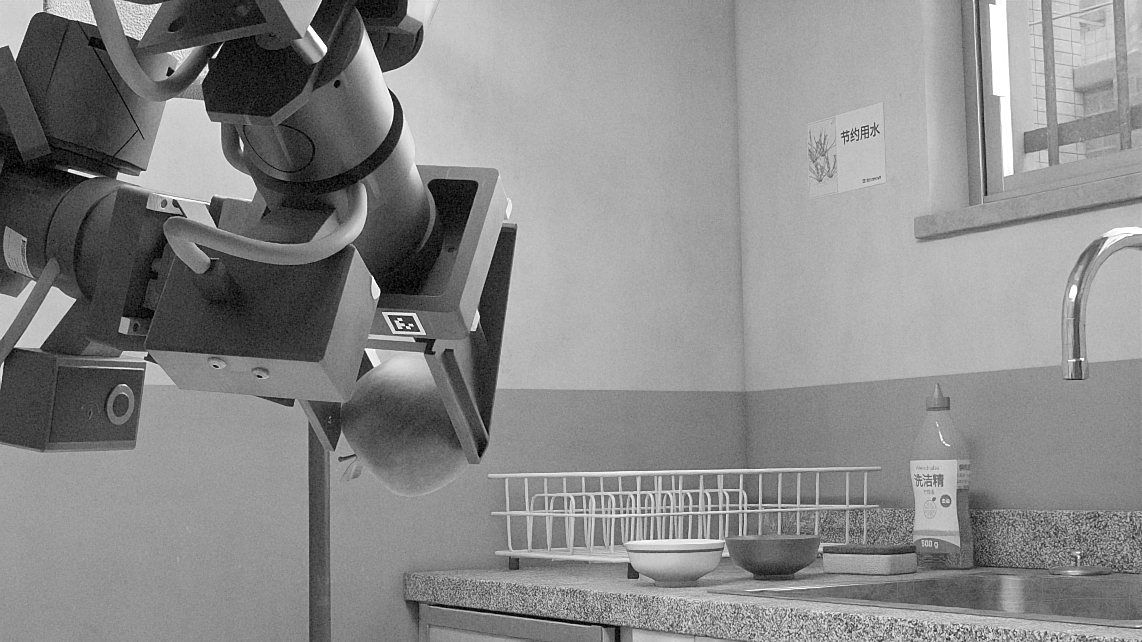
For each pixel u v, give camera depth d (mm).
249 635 2045
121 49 506
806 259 2374
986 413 2068
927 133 2176
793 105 2411
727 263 2488
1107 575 1810
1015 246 2038
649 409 2388
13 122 786
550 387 2306
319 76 565
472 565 2215
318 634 1391
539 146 2332
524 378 2285
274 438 2085
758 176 2475
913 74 2201
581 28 2387
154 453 2003
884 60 2250
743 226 2502
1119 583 1742
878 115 2255
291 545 2084
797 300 2388
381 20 591
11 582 1902
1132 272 1887
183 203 723
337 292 557
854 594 1766
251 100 556
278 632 2065
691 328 2442
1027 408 2011
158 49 563
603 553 2110
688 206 2459
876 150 2256
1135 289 1883
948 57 2209
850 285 2293
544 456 2289
